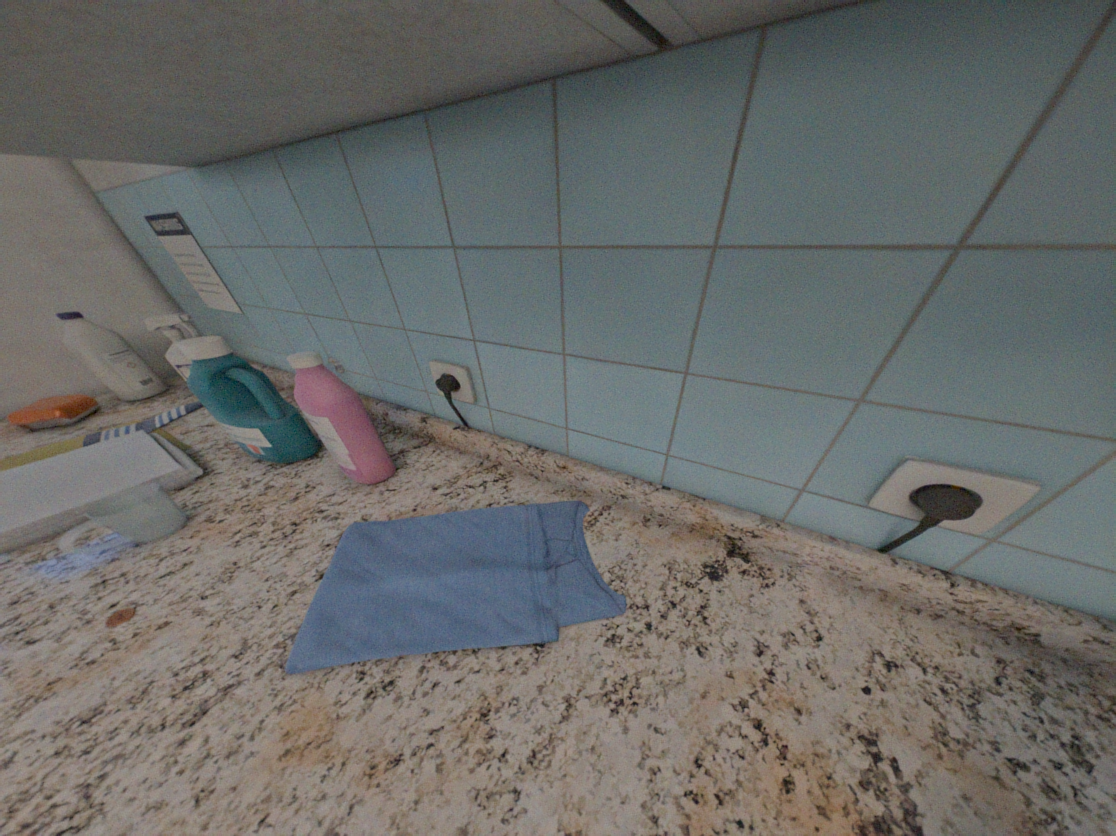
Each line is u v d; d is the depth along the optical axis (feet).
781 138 0.821
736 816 0.884
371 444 1.933
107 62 0.803
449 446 2.418
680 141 0.913
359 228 1.682
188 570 1.584
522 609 1.345
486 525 1.722
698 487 1.598
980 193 0.728
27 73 0.842
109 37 0.703
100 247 3.162
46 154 1.632
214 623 1.364
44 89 0.934
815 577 1.460
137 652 1.277
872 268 0.877
